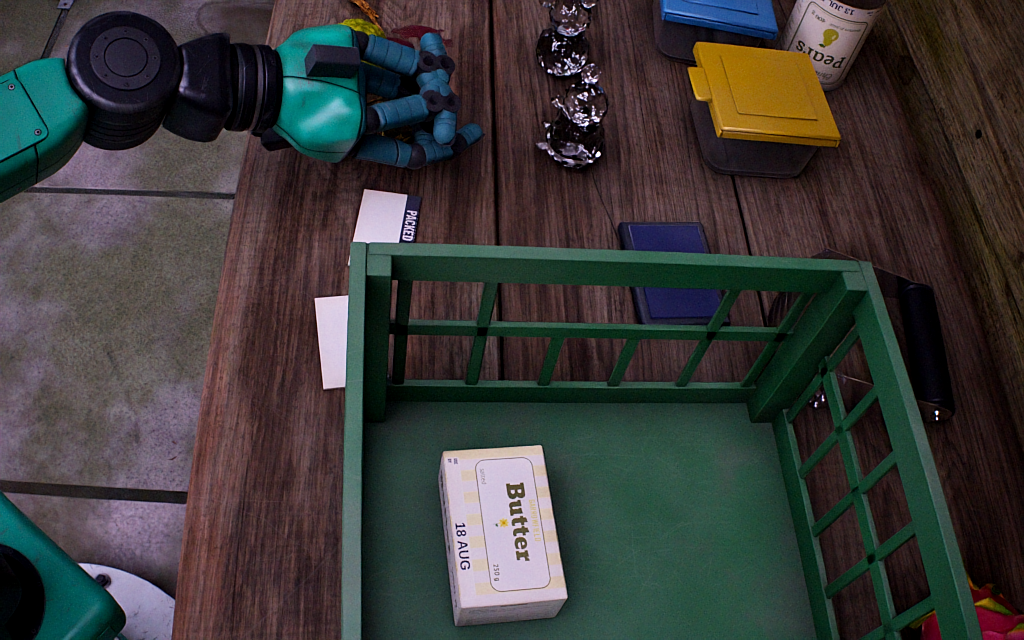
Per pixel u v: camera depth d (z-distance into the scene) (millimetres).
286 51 597
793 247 759
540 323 564
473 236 716
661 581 580
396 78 675
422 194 732
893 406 491
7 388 1493
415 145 670
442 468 568
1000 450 680
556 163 770
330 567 562
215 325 642
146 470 1458
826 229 777
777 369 613
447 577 563
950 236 853
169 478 1458
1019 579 622
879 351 507
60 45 1948
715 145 811
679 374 675
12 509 918
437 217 721
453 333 561
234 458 591
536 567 532
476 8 867
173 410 1523
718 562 593
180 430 1505
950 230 853
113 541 1386
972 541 634
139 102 532
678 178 782
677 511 609
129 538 1393
